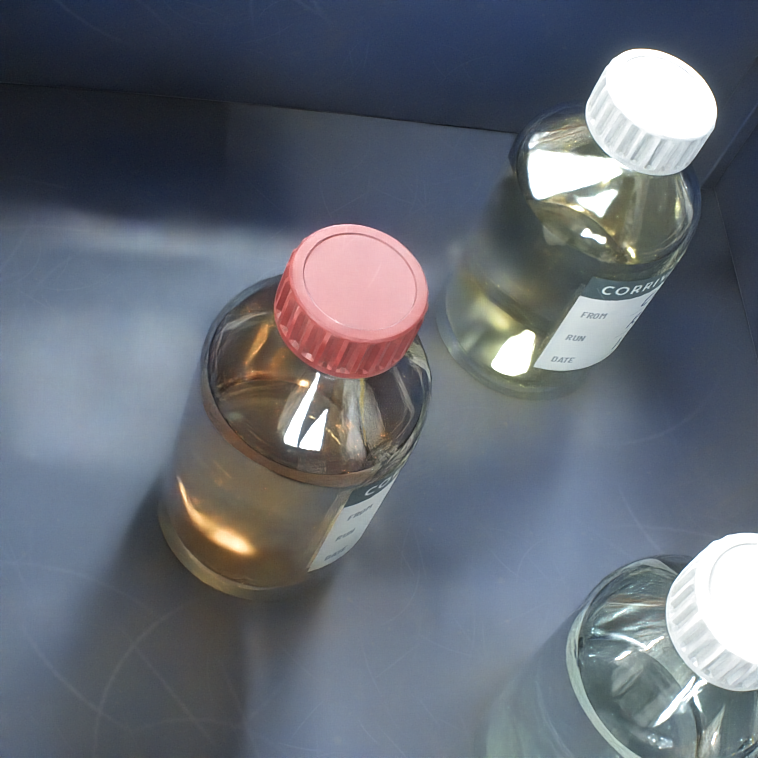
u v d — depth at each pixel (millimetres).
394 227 538
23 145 515
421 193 549
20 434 460
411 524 480
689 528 506
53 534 447
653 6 521
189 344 492
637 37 534
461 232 544
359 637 456
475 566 478
